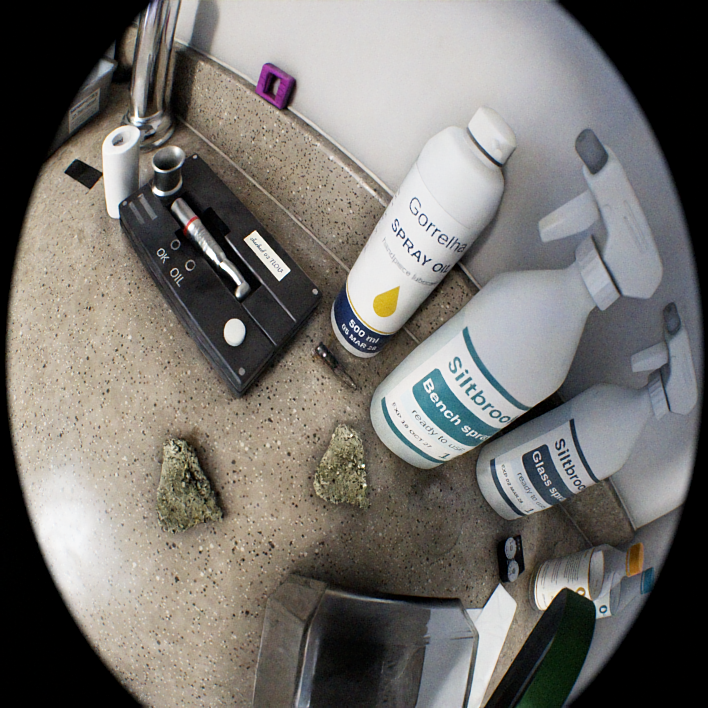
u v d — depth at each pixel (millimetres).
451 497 323
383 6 196
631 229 112
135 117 271
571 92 163
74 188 239
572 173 204
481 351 200
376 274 261
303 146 303
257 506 241
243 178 356
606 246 128
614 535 371
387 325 291
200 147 345
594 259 139
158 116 294
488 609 287
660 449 267
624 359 257
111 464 193
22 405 153
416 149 272
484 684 234
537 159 217
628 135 148
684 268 161
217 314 251
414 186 209
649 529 323
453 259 231
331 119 292
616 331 250
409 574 272
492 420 229
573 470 246
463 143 182
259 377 281
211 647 178
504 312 182
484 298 198
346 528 266
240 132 325
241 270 292
